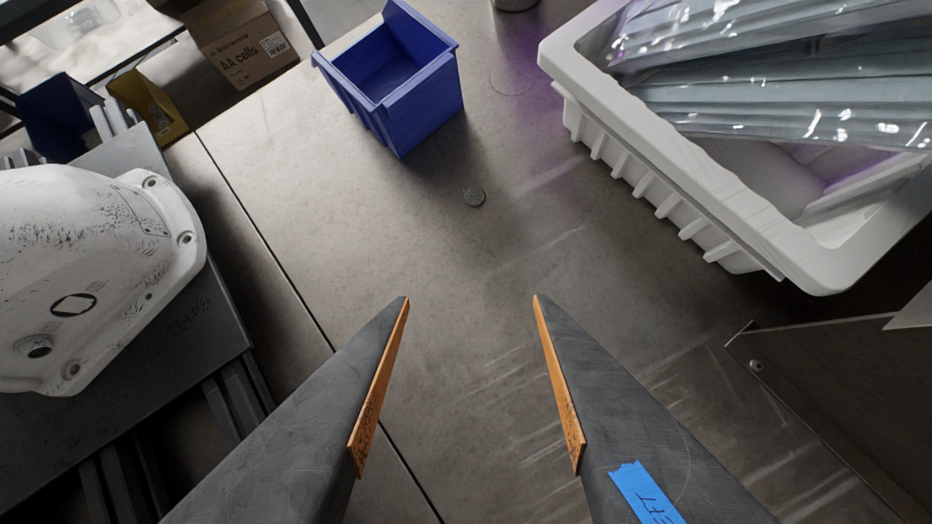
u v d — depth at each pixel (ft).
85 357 0.887
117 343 0.900
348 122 1.230
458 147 1.162
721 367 0.898
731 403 0.872
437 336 0.981
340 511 0.267
